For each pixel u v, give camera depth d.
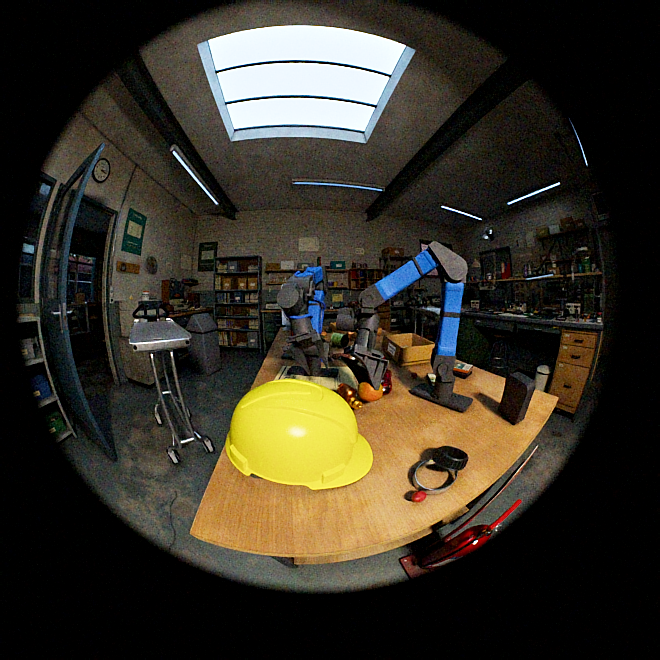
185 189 2.370
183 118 0.992
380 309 3.325
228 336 3.345
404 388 0.540
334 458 0.209
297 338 0.454
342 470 0.210
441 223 4.071
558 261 1.262
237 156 1.893
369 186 2.723
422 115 1.131
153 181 1.810
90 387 0.788
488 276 1.995
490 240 3.163
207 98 0.863
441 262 0.407
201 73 0.541
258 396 0.261
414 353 0.729
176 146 1.193
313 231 3.790
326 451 0.206
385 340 0.953
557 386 0.449
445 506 0.092
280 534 0.089
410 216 3.911
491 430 0.217
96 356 1.528
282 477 0.184
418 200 3.084
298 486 0.197
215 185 2.451
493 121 0.747
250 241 3.647
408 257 3.541
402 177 2.321
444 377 0.396
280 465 0.186
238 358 2.981
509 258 2.635
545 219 1.470
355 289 3.865
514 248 2.464
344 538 0.083
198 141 1.424
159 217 2.189
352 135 1.743
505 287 1.782
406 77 0.711
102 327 1.823
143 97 0.388
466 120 0.843
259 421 0.220
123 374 1.318
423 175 2.246
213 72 0.634
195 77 0.557
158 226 2.205
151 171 1.601
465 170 1.821
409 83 0.772
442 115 1.032
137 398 1.136
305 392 0.272
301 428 0.216
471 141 1.225
